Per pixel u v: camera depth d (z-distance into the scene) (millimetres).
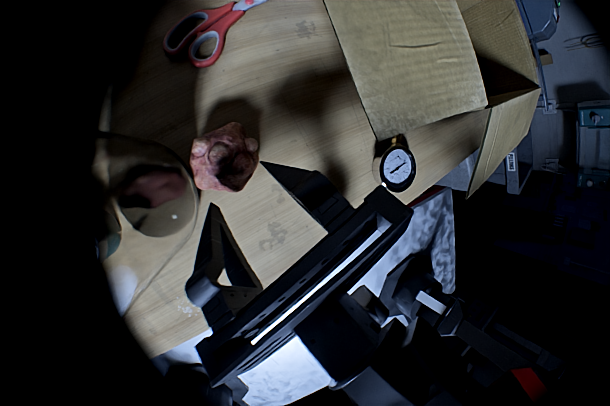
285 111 199
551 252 1740
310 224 231
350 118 242
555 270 1533
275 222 208
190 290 64
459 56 125
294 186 102
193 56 126
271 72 182
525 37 252
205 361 52
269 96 186
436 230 509
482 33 322
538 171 1075
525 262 1914
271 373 296
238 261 107
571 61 510
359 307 104
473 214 2102
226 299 70
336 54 219
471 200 2028
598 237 1425
